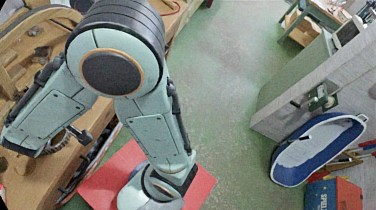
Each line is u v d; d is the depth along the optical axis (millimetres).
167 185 318
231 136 1631
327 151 1434
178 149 237
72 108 163
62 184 497
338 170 1726
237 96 1896
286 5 3733
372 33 825
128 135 1330
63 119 175
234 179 1442
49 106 158
